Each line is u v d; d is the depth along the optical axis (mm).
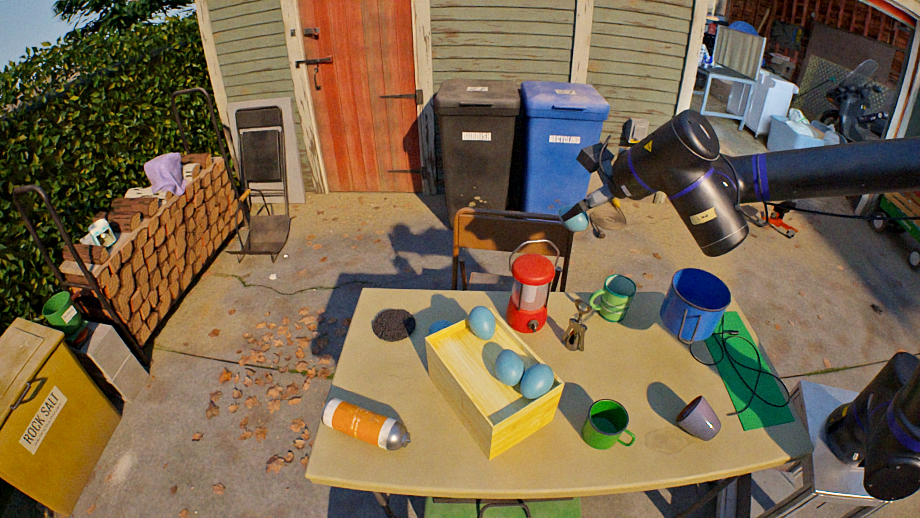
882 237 2570
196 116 2765
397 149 2926
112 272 1493
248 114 2699
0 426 740
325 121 2820
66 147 1581
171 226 1916
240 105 2694
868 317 1819
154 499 1150
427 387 895
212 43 2440
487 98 2061
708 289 887
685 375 884
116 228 1626
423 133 2813
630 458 724
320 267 2398
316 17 2359
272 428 1499
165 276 1873
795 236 2601
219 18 2347
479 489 693
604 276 2291
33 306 1387
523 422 722
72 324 1255
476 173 2379
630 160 670
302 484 1306
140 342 1657
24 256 1312
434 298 1143
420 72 2546
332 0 2290
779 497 928
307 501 1252
